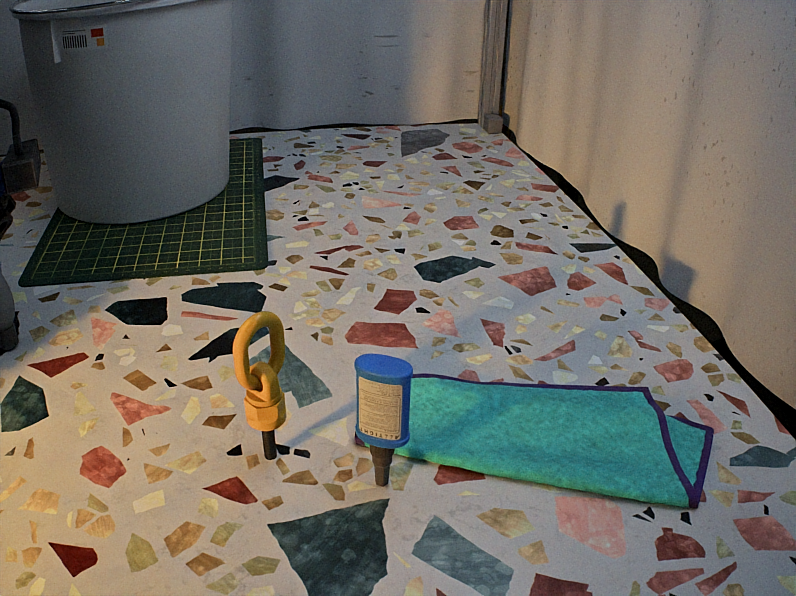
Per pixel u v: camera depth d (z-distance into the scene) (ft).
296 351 2.117
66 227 2.786
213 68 2.747
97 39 2.361
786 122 1.831
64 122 2.565
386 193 3.171
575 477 1.638
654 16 2.398
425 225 2.897
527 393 1.934
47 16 2.294
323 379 2.005
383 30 3.768
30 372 1.950
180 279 2.460
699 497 1.607
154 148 2.682
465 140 3.850
